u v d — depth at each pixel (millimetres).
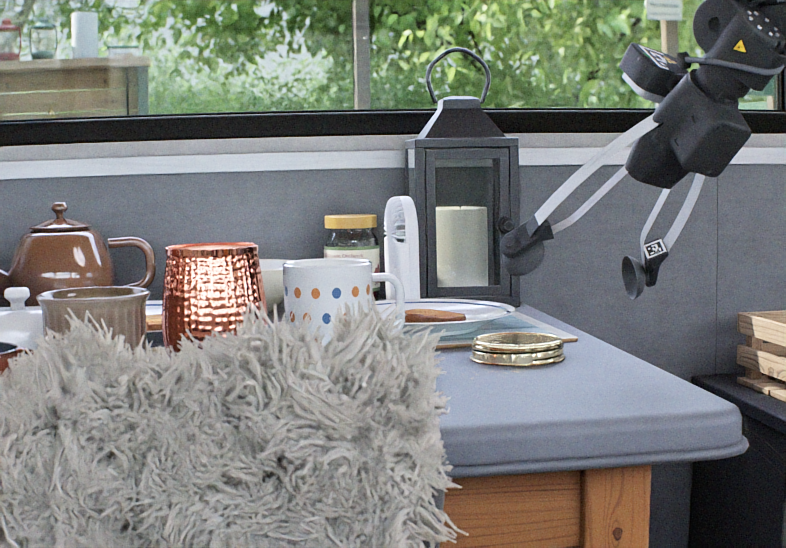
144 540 667
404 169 1587
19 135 1520
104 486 644
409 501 687
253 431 665
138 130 1540
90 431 655
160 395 673
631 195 1632
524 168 1608
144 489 662
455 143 1440
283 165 1562
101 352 677
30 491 643
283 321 682
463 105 1476
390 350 716
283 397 672
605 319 1646
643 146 924
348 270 1035
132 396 679
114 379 668
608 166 1623
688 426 840
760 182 1655
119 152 1537
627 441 834
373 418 675
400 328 1090
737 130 874
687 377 1672
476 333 1225
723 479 1575
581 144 1615
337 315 718
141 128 1540
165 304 966
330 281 1031
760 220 1661
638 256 1642
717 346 1673
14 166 1517
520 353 1054
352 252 1494
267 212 1570
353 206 1584
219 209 1562
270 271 1406
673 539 1697
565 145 1612
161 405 683
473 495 902
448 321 1214
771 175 1656
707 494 1632
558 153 1608
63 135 1528
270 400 682
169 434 660
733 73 865
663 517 1691
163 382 681
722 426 844
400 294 1087
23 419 655
